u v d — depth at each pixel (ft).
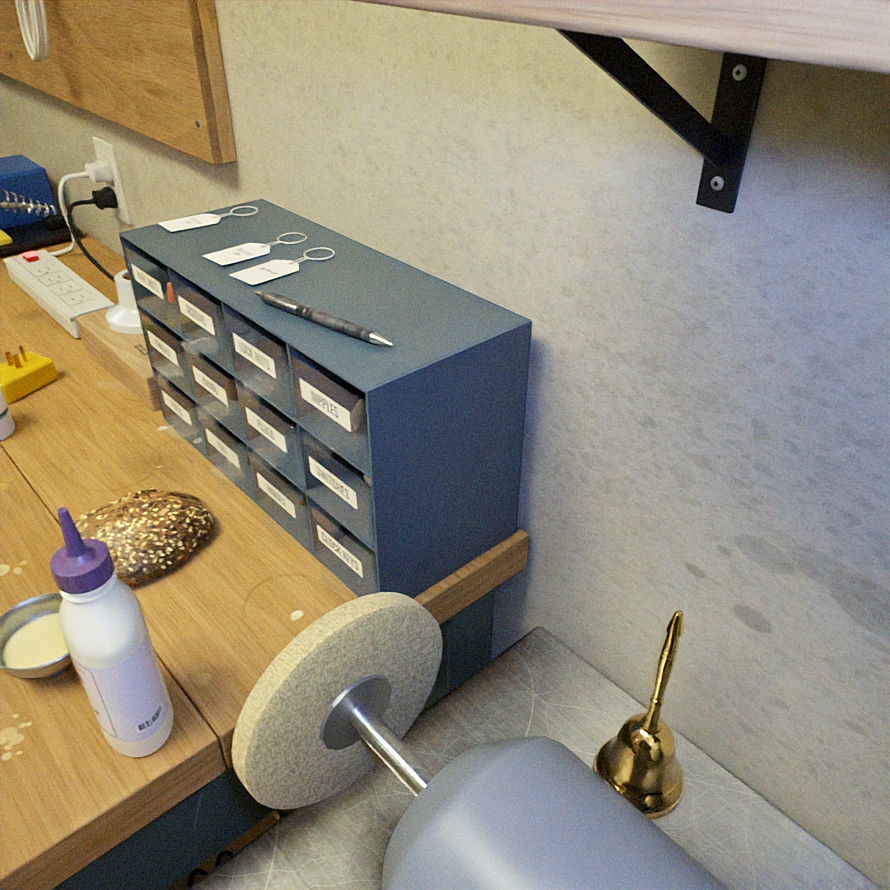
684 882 1.114
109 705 1.575
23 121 4.541
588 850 1.127
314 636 1.428
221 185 2.982
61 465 2.558
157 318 2.420
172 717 1.750
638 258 1.667
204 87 2.619
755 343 1.536
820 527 1.586
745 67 1.329
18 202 4.255
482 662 2.583
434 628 1.645
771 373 1.535
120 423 2.764
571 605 2.331
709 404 1.674
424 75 1.937
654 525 1.940
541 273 1.897
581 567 2.224
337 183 2.398
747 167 1.411
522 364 1.950
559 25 0.602
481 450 1.991
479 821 1.168
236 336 2.005
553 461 2.136
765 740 1.938
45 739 1.724
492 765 1.238
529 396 2.107
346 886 1.785
